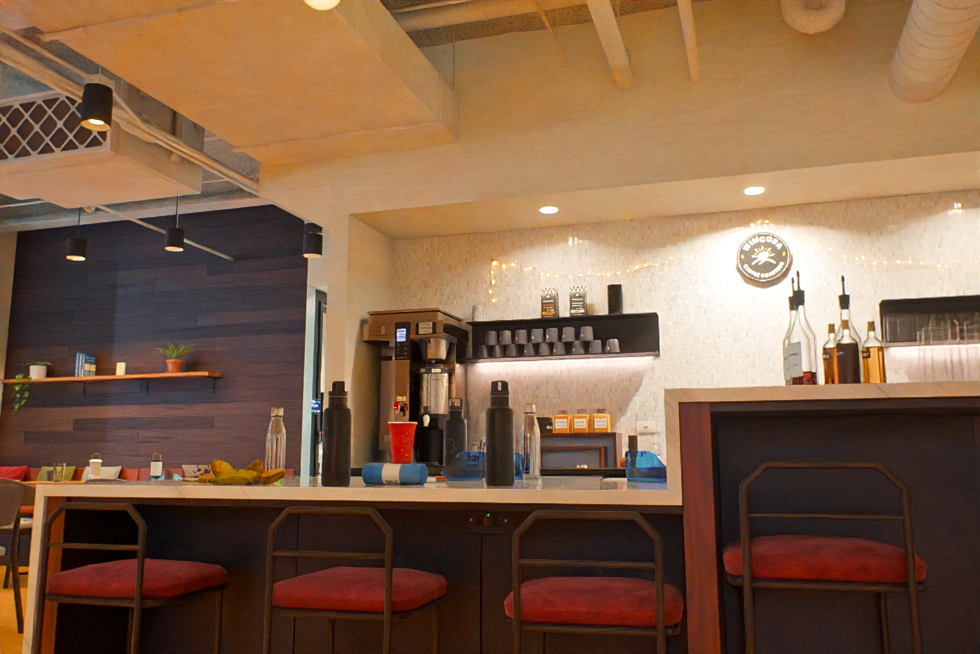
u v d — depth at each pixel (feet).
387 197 16.950
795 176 14.932
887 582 5.101
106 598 6.659
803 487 6.374
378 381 18.134
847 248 16.193
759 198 16.194
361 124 15.717
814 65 14.736
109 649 7.709
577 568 6.799
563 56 15.784
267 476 7.368
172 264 25.772
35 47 12.653
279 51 12.896
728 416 6.502
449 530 7.178
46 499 7.365
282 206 19.664
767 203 16.513
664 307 17.101
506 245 18.377
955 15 11.326
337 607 6.056
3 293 27.295
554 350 17.145
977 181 15.220
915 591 4.974
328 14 11.824
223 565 7.798
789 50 14.912
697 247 17.085
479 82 16.715
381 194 17.003
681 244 17.195
